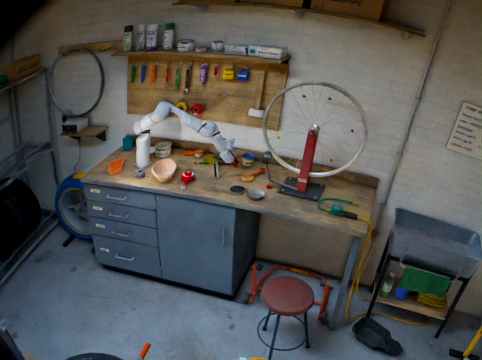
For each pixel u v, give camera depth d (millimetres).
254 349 2767
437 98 2198
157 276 2835
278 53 1933
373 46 1995
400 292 3026
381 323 3186
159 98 2322
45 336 2389
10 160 2532
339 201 2515
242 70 2130
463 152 2436
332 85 1966
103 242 2639
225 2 1625
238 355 2705
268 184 2488
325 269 3368
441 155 2493
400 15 1813
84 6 1674
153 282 2946
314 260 3315
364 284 3428
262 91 2277
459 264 2676
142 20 1851
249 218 2739
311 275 3339
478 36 1829
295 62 2125
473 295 3333
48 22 1704
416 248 2637
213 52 1941
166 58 2084
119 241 2618
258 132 2530
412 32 1696
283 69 2151
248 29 1955
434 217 2860
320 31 1950
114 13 1772
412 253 2675
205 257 2648
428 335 3217
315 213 2367
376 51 2019
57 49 1917
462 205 2747
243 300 3028
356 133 2467
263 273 3261
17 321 2388
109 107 2376
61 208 2795
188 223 2450
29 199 2479
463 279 2764
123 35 1925
